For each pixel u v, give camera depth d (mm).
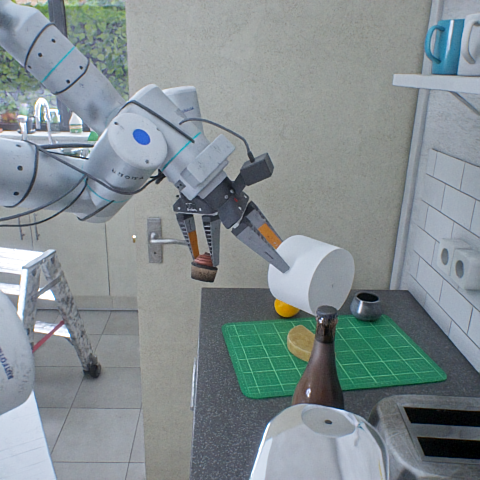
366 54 1357
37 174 737
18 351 391
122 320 3072
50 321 3045
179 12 1319
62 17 3237
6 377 385
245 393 971
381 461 452
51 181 751
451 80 753
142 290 1595
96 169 769
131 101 783
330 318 680
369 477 433
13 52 965
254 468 442
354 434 483
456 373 1053
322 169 1465
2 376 382
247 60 1361
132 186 783
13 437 828
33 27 944
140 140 745
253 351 1115
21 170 723
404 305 1351
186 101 992
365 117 1414
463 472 550
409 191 1427
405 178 1475
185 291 1597
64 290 2185
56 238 2965
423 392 989
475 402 667
